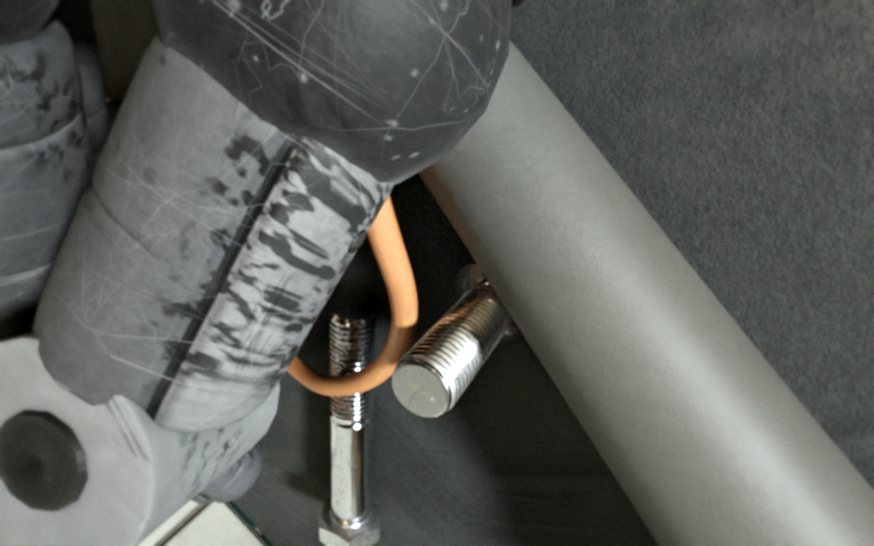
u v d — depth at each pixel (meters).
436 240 0.154
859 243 0.107
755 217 0.113
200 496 0.095
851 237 0.107
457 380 0.110
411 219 0.155
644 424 0.086
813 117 0.103
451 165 0.089
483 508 0.185
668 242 0.090
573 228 0.084
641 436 0.087
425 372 0.108
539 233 0.085
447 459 0.184
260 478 0.248
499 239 0.089
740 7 0.102
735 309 0.122
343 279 0.176
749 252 0.116
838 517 0.083
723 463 0.083
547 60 0.122
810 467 0.084
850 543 0.083
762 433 0.083
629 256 0.084
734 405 0.083
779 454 0.083
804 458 0.084
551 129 0.086
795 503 0.082
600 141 0.123
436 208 0.150
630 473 0.093
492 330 0.130
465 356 0.116
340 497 0.191
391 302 0.119
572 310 0.086
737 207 0.114
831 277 0.111
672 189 0.119
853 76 0.098
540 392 0.156
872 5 0.094
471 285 0.144
